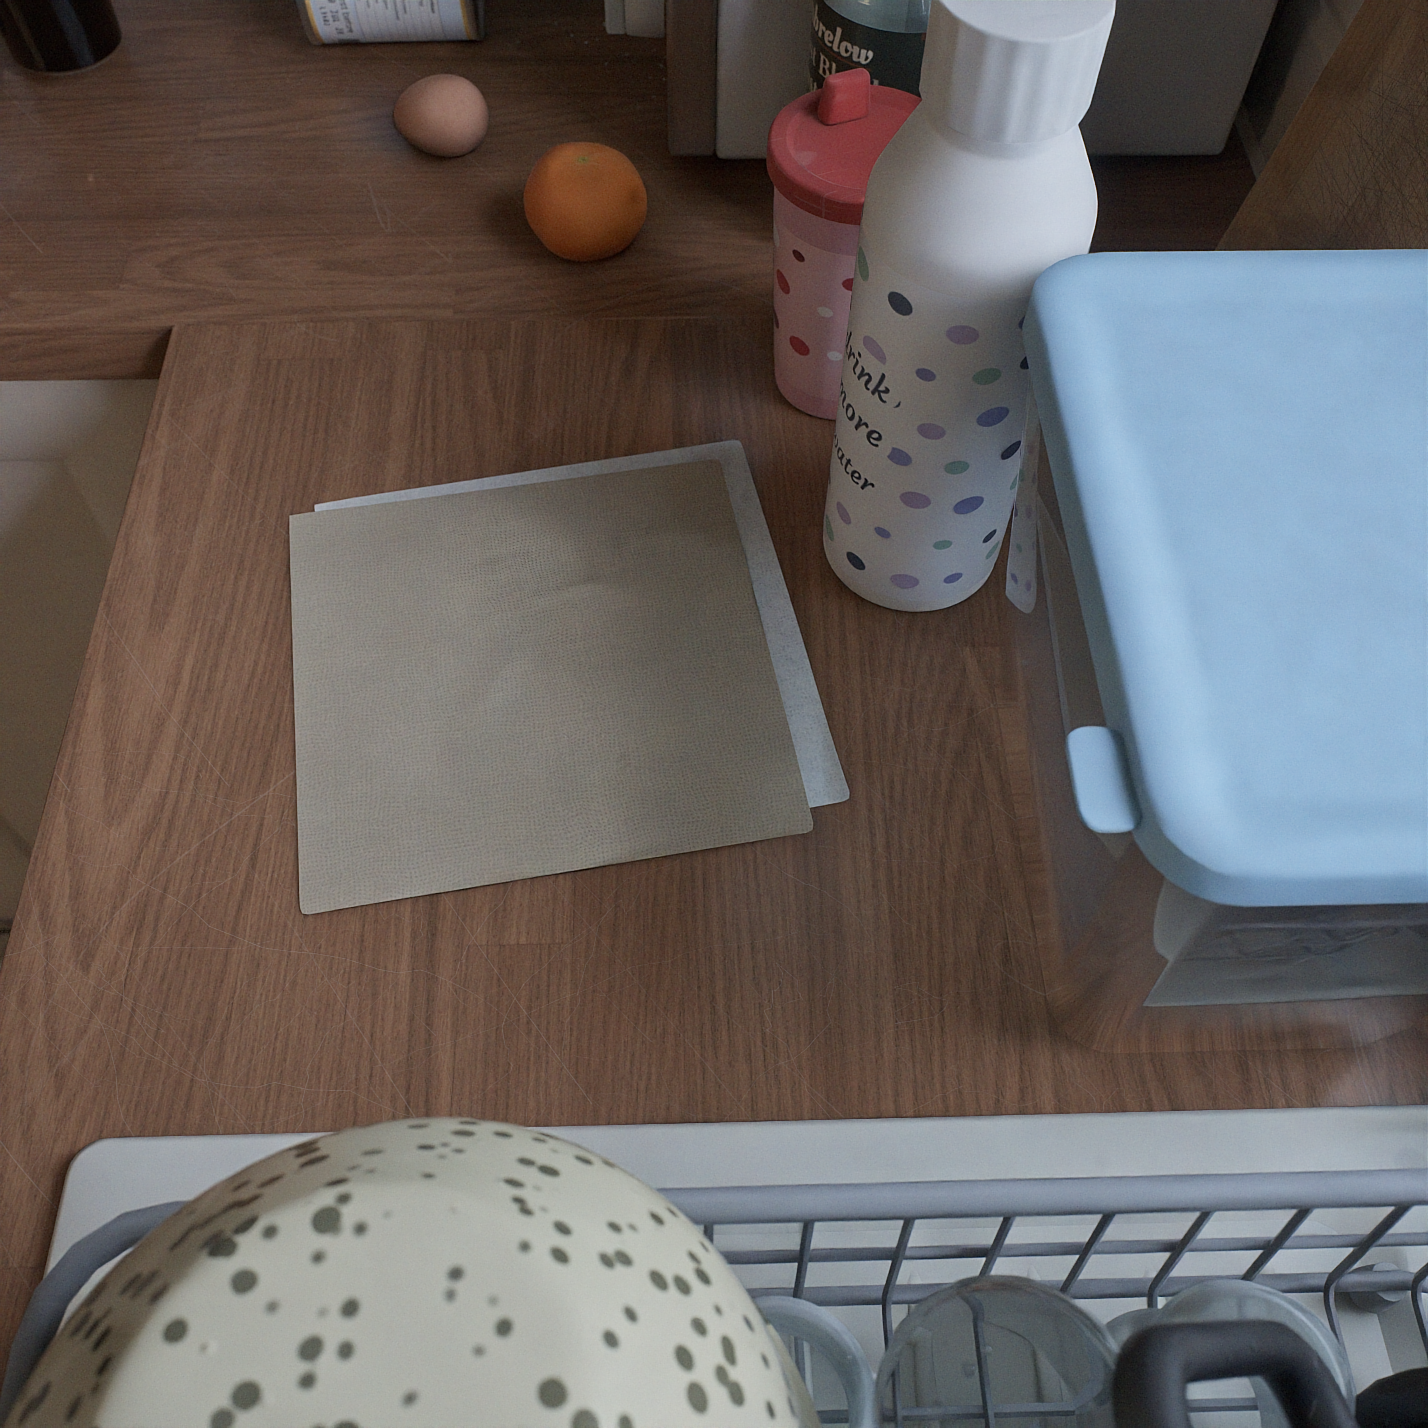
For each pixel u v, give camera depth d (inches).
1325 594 14.53
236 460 25.69
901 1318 17.67
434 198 29.92
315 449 25.86
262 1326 9.73
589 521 24.85
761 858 21.29
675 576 24.18
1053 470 15.98
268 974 20.17
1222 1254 18.14
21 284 28.27
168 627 23.57
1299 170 24.37
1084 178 17.61
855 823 21.64
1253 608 14.42
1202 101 29.01
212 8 33.82
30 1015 19.79
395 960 20.31
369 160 30.62
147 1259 10.83
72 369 28.64
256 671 23.09
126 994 19.98
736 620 23.67
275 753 22.23
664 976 20.22
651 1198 11.82
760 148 29.67
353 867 21.03
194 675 23.04
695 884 21.03
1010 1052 19.65
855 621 23.80
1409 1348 17.39
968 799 21.90
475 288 28.35
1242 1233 18.29
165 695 22.81
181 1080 19.30
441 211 29.68
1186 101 29.00
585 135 31.20
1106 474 15.21
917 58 24.35
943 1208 14.38
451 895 20.89
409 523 24.78
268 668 23.13
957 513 21.56
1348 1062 19.62
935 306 18.20
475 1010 19.90
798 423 26.36
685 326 27.80
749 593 24.00
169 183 30.11
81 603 37.07
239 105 31.68
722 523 24.86
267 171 30.37
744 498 25.25
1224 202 30.13
